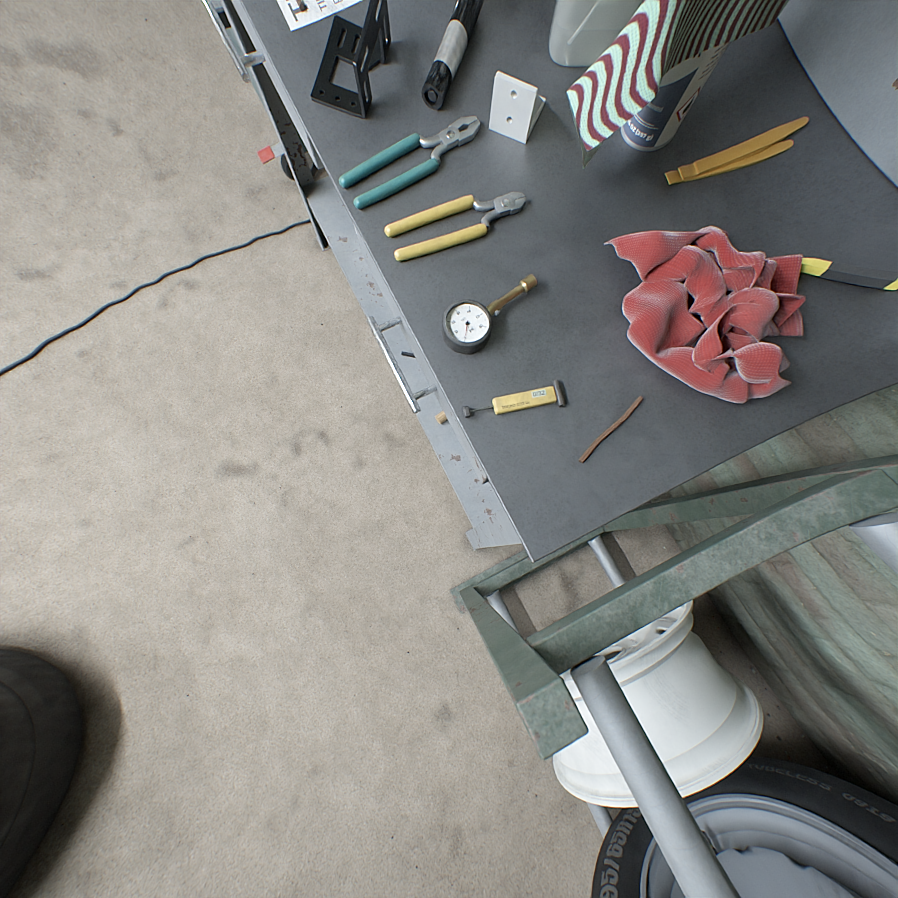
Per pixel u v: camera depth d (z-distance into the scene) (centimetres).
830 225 57.0
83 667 129.1
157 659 129.2
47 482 139.4
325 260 156.7
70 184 160.2
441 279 55.3
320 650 129.9
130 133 164.9
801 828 101.2
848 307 54.8
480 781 123.6
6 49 167.4
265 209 160.6
